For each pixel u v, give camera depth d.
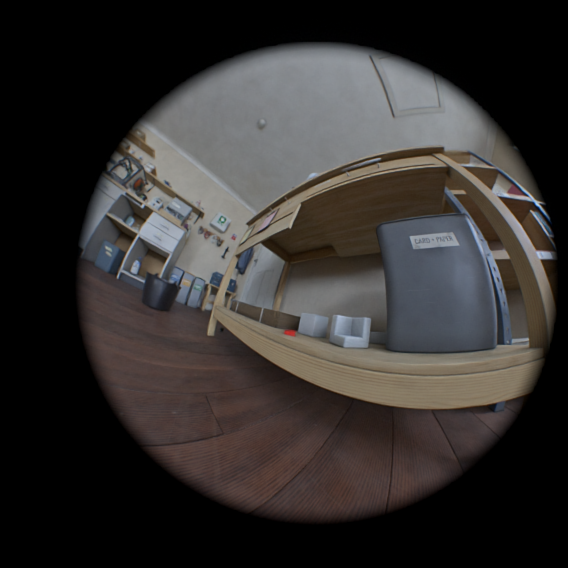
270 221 0.535
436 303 0.180
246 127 0.694
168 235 0.723
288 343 0.224
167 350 0.185
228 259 1.935
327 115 0.621
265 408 0.180
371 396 0.114
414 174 0.237
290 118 0.667
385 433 0.115
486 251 0.157
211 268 1.652
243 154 1.099
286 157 1.227
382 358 0.150
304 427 0.145
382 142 0.803
